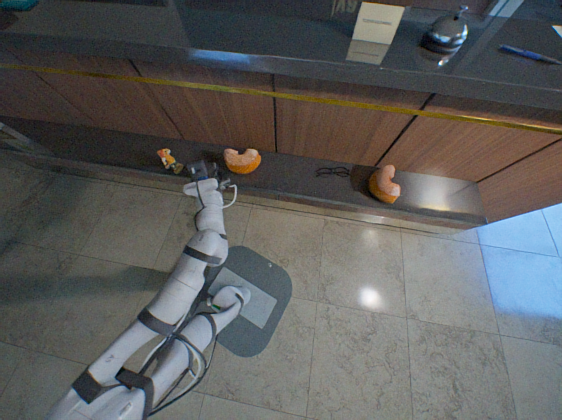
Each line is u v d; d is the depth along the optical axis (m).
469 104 0.466
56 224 1.417
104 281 1.261
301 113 0.582
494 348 1.115
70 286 1.248
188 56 0.431
